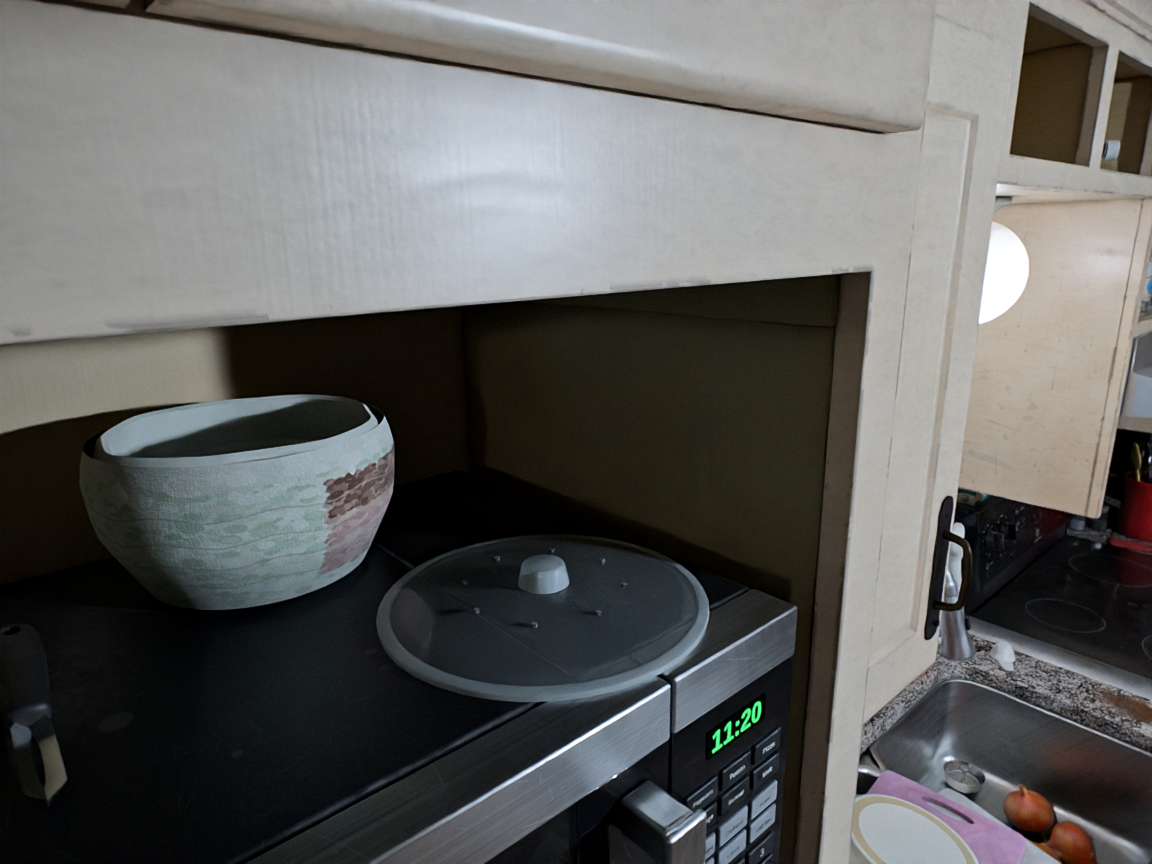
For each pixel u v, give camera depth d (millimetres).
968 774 1571
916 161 419
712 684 401
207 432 550
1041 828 1392
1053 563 2016
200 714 355
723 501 535
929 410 774
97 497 413
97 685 379
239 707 360
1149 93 1242
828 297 425
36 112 158
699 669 390
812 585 490
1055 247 1426
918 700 1508
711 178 306
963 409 834
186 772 316
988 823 1187
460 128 225
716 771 423
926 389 759
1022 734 1516
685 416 548
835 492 453
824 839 516
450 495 652
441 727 342
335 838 280
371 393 701
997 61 722
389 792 303
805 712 515
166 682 381
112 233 171
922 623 876
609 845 366
